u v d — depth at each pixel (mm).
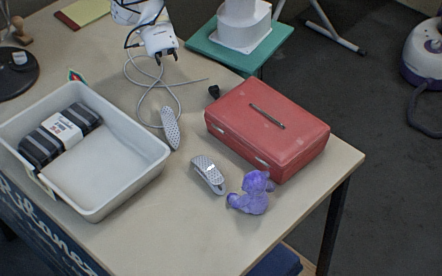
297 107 1406
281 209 1321
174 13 2321
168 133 1419
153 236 1280
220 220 1304
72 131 1426
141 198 1345
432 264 2106
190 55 1654
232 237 1276
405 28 2942
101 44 1689
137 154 1422
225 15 1603
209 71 1611
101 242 1273
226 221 1302
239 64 1595
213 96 1534
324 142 1389
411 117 2507
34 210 1520
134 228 1294
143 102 1539
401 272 2087
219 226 1294
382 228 2204
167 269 1229
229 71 1610
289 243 2168
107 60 1645
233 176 1381
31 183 1376
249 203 1285
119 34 1716
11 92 1546
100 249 1262
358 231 2197
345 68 2762
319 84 2697
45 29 1735
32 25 1748
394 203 2275
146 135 1379
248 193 1249
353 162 1403
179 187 1363
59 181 1374
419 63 2571
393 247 2152
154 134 1468
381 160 2410
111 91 1567
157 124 1489
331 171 1387
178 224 1299
